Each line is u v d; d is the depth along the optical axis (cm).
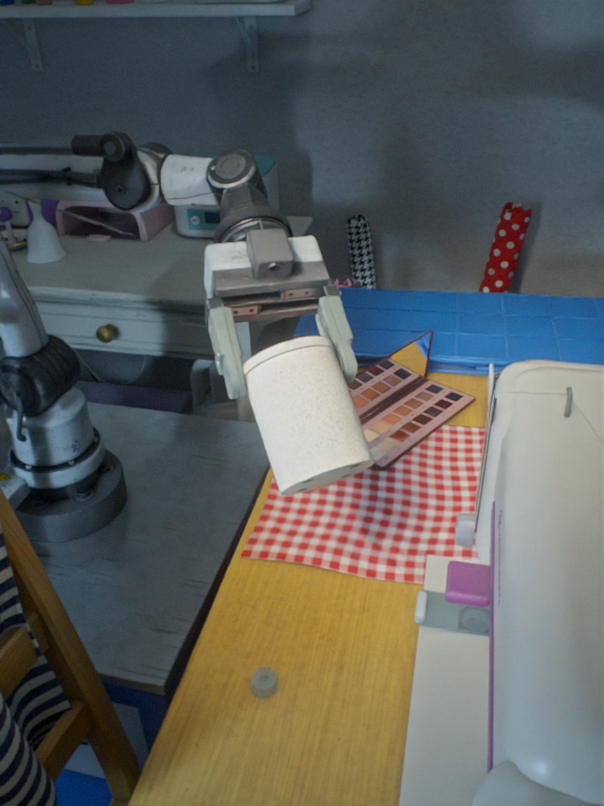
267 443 55.0
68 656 68.7
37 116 161.5
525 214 142.7
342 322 59.4
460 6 132.8
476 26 133.9
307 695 56.7
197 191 68.0
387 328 104.1
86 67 153.4
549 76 135.7
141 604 86.2
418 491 76.9
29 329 85.7
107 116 158.1
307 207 159.4
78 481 95.8
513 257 146.6
